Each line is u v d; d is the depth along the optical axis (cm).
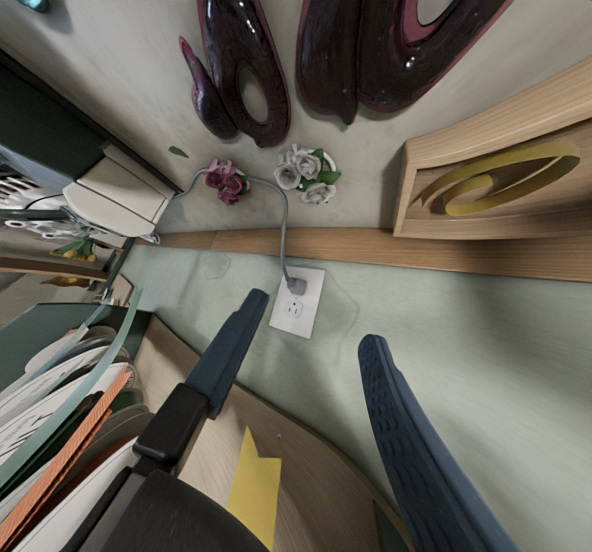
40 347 32.8
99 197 21.9
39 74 18.2
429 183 14.5
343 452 16.9
